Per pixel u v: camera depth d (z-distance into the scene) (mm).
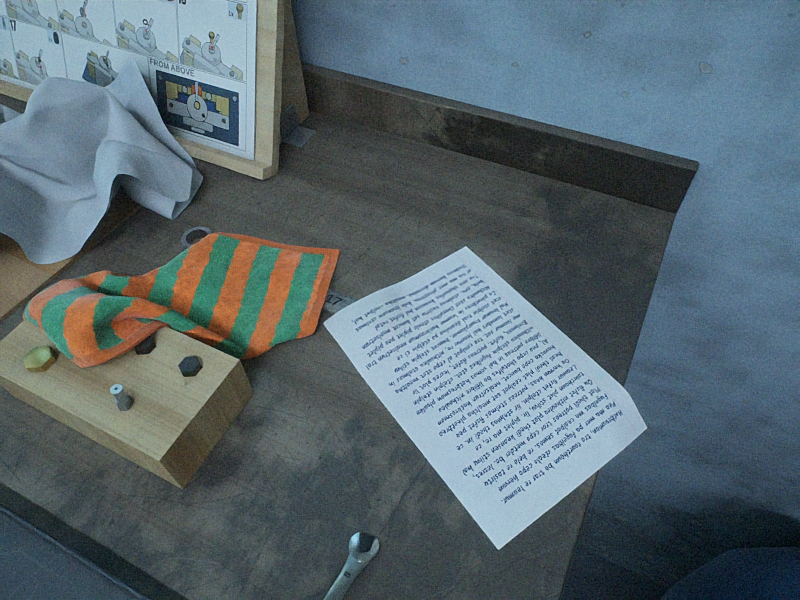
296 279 475
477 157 585
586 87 497
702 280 585
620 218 527
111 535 359
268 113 544
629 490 949
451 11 503
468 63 531
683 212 540
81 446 397
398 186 562
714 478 818
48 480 383
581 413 404
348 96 604
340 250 509
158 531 360
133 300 388
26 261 504
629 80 476
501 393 415
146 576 344
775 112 443
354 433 399
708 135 479
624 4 437
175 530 360
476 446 390
